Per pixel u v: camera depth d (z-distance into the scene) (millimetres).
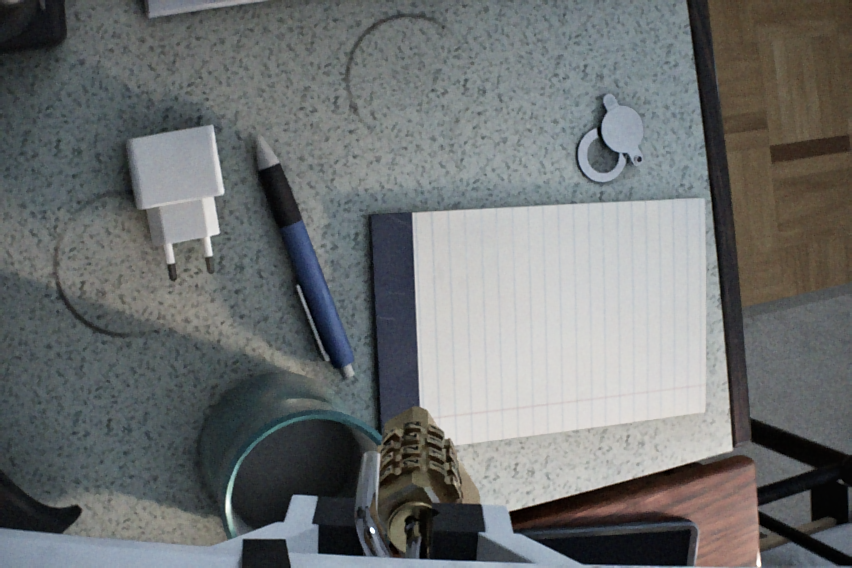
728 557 674
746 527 676
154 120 524
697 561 668
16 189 508
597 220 591
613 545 637
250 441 461
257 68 535
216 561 150
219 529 557
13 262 512
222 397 549
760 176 1498
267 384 532
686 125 606
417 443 236
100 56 512
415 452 228
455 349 577
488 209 573
